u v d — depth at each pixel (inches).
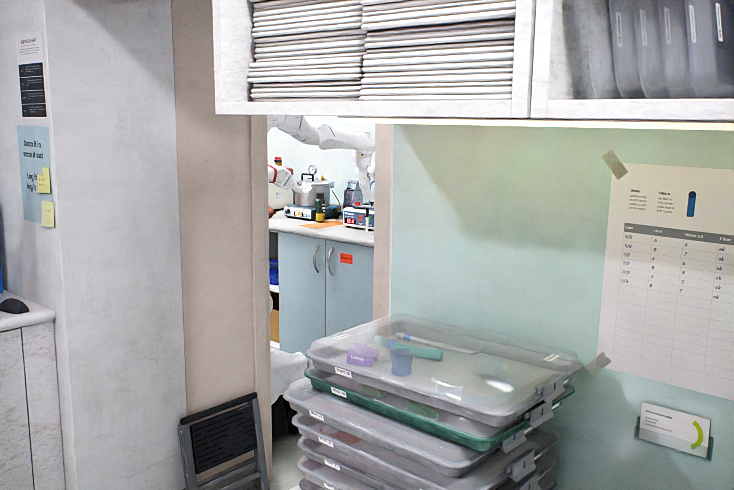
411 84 29.09
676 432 37.58
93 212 84.91
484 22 26.91
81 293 85.04
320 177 174.66
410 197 47.44
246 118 100.96
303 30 33.76
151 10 87.43
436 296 47.09
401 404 38.87
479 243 44.34
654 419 38.27
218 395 103.42
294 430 129.06
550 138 40.31
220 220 99.69
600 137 38.39
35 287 88.14
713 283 35.47
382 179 129.61
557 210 40.60
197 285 98.04
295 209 161.48
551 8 23.95
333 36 33.08
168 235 93.41
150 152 89.81
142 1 86.36
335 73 32.59
